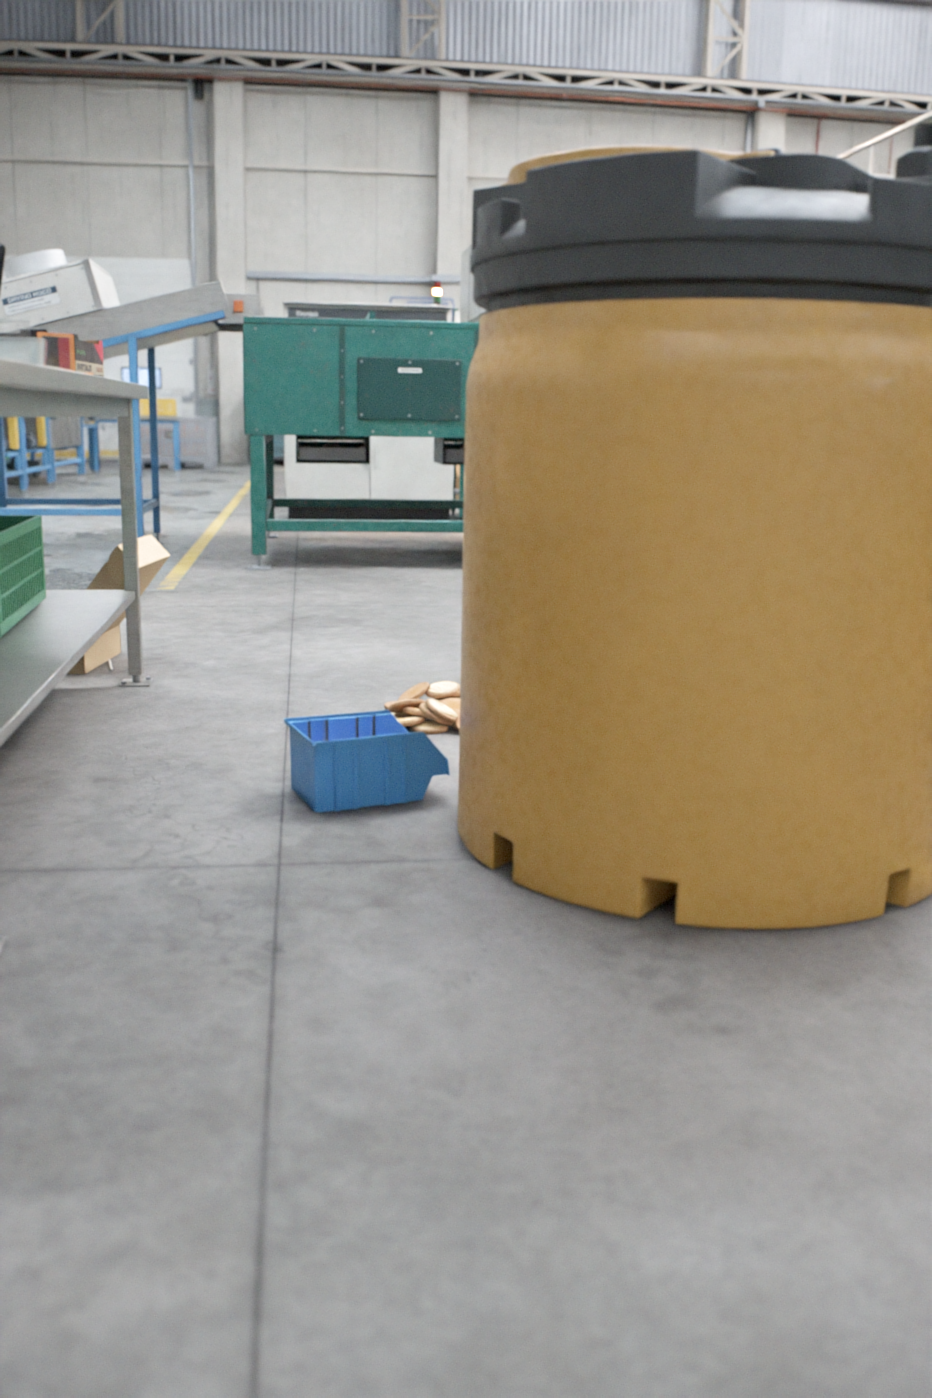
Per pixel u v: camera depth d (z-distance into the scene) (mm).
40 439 12081
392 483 9295
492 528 2035
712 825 1886
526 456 1927
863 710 1861
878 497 1778
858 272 1696
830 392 1723
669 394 1755
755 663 1818
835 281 1699
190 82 18322
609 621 1872
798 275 1690
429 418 6211
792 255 1684
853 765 1880
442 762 2548
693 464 1766
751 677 1823
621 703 1889
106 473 15941
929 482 1811
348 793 2470
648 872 1931
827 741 1857
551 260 1835
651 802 1904
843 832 1905
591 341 1816
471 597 2150
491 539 2042
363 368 6106
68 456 19457
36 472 13239
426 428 6227
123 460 3408
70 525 8533
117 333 6400
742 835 1884
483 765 2147
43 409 2273
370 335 6077
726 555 1785
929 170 1842
